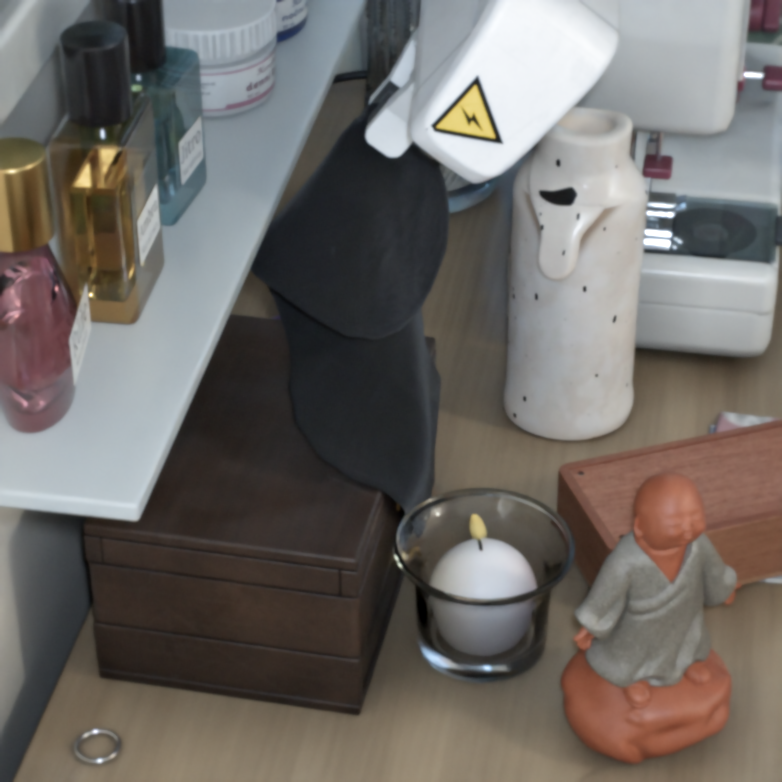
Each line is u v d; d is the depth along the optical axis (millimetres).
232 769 922
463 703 956
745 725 944
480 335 1208
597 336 1085
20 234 715
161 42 843
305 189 881
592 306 1074
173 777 918
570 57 749
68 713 952
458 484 1092
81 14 975
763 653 983
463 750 932
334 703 948
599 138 1035
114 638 954
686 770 921
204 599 928
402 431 949
